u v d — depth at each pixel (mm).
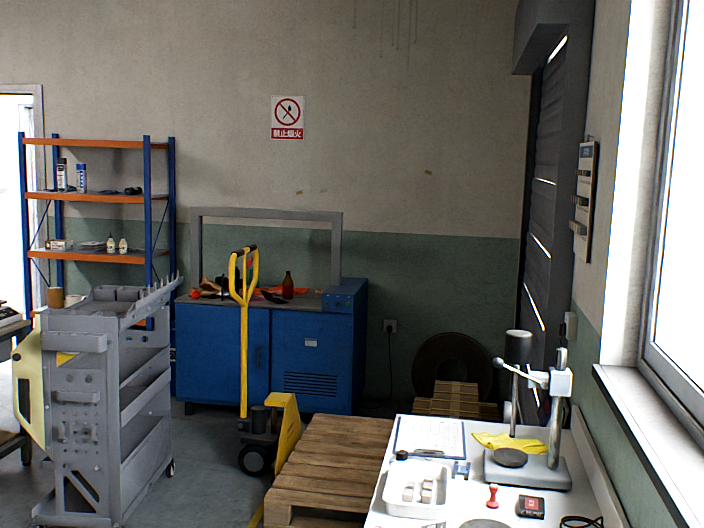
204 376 4450
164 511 3345
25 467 3760
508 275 4669
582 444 2165
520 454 2041
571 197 2548
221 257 4984
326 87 4683
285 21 4663
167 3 4776
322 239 4842
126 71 4895
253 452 3693
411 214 4715
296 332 4320
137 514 3311
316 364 4330
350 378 4312
